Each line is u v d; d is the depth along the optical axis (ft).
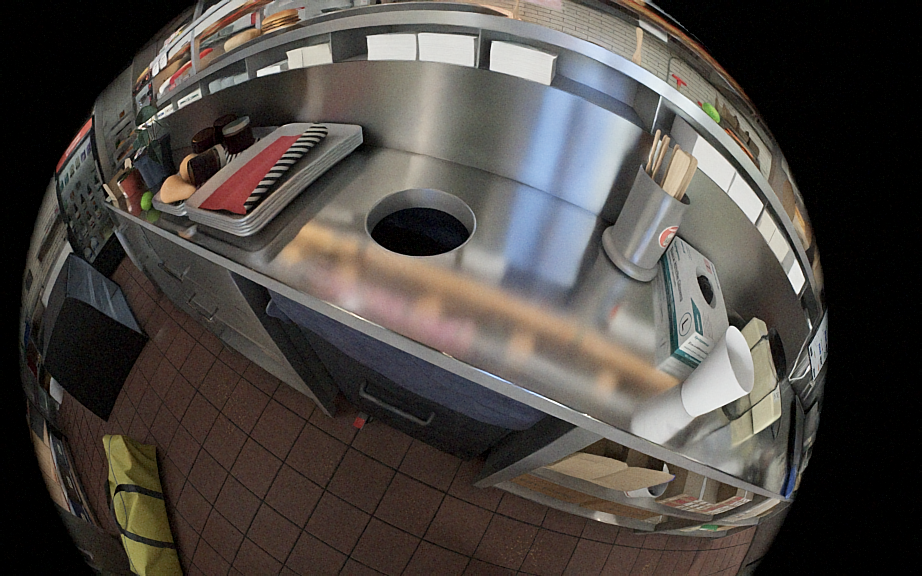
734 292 1.227
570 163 1.411
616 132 1.089
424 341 1.158
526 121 1.327
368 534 3.282
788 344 0.877
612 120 1.044
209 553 2.807
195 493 3.268
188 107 1.863
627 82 1.127
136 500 2.269
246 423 3.894
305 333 2.151
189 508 3.120
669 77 3.542
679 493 1.505
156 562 1.964
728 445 0.879
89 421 3.351
